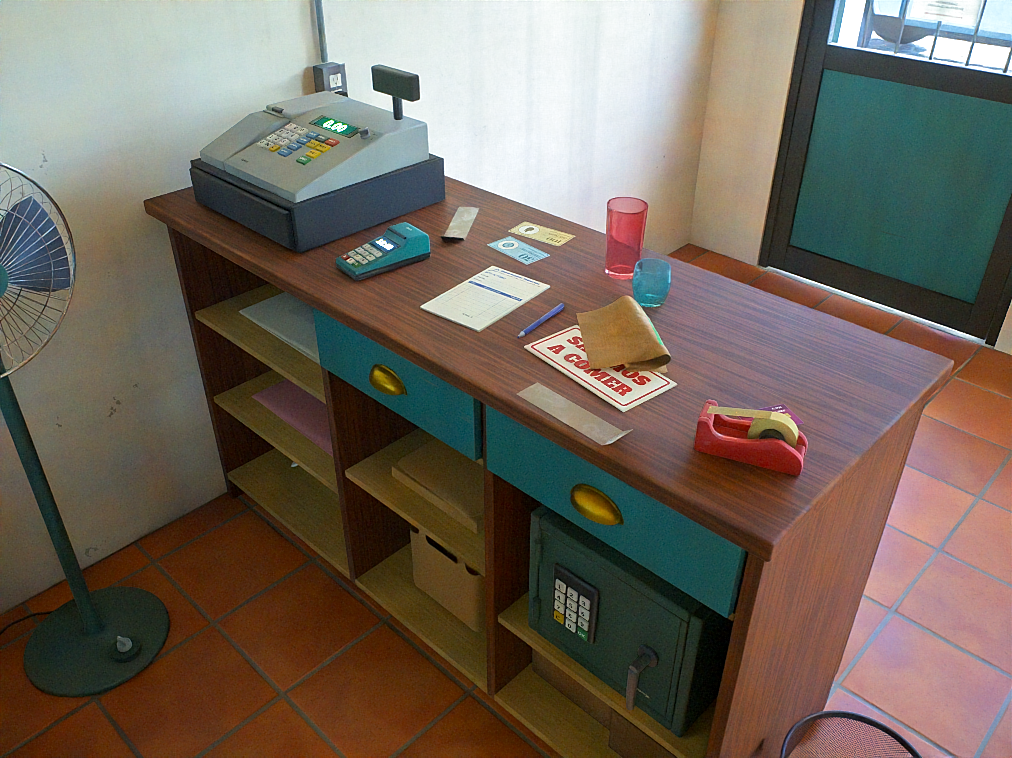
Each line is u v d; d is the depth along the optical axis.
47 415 2.069
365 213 1.864
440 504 1.843
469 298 1.623
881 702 1.969
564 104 3.006
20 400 2.007
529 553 1.737
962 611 2.191
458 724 1.920
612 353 1.446
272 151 1.873
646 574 1.427
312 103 2.030
